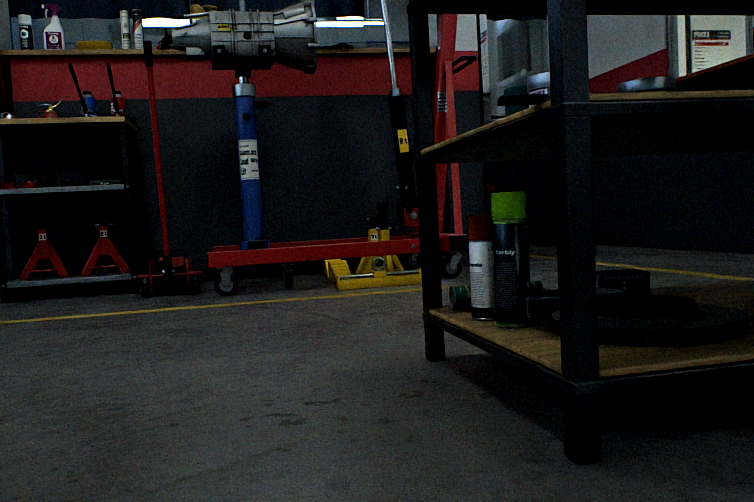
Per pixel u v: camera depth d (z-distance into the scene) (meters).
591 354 0.859
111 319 2.523
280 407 1.211
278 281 3.715
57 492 0.872
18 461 0.999
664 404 1.102
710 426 0.984
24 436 1.121
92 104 3.668
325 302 2.679
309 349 1.734
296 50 3.403
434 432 1.027
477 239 1.291
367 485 0.839
